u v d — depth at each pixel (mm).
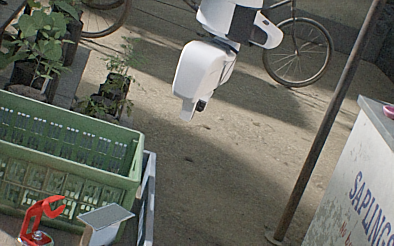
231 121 5337
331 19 9059
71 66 3229
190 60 1065
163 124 4815
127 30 6690
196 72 1064
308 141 5523
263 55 6635
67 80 3050
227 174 4410
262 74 6892
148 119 4804
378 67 9141
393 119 3269
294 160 5032
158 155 4323
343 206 3361
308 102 6543
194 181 4156
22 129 1905
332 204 3502
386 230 2859
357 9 9028
